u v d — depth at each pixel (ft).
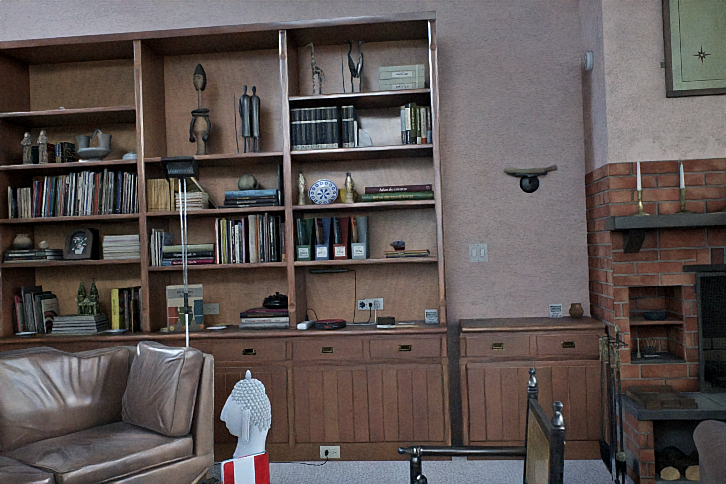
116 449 10.322
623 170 12.524
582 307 14.484
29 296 14.931
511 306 14.630
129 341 13.923
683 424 12.389
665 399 11.239
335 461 13.472
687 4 12.425
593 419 13.004
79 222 15.145
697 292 12.256
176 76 15.389
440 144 14.815
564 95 14.565
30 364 10.978
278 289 15.108
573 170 14.531
